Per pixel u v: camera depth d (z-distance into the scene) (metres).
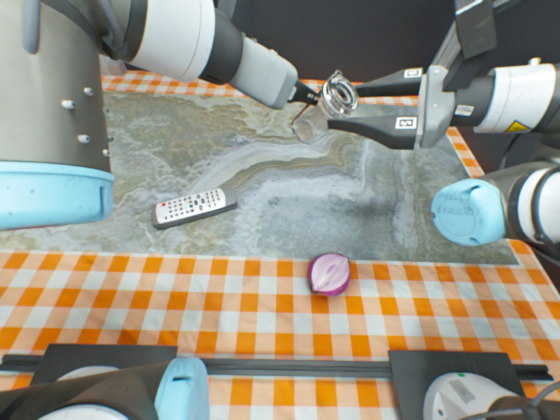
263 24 0.682
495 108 0.231
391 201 0.536
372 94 0.325
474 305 0.417
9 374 0.335
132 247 0.448
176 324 0.380
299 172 0.573
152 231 0.468
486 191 0.209
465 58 0.216
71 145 0.100
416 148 0.640
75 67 0.105
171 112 0.680
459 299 0.422
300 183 0.554
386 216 0.513
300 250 0.460
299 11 0.656
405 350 0.351
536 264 0.466
